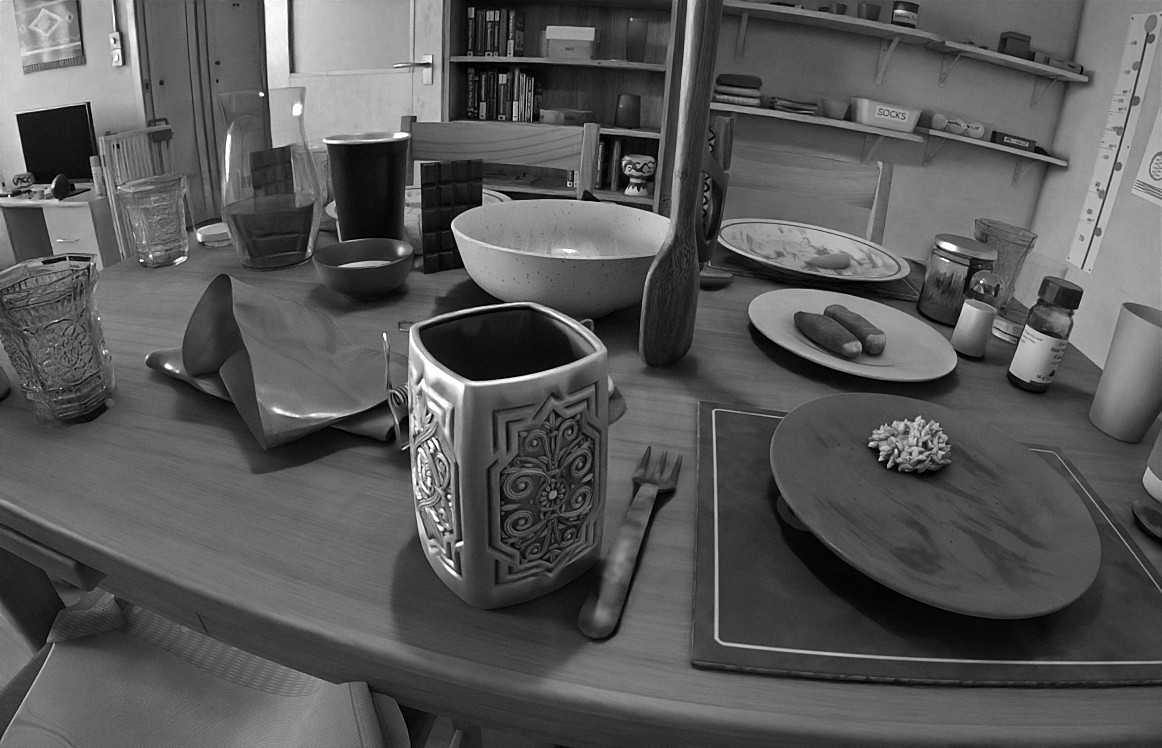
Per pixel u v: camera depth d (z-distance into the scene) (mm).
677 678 217
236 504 284
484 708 301
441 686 219
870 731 193
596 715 208
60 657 438
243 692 453
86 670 434
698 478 329
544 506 229
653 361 448
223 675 465
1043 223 1935
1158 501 318
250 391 342
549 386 208
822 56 1932
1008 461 329
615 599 244
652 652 228
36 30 2357
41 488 269
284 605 231
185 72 3221
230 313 384
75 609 489
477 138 1065
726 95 1885
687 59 352
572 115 1978
